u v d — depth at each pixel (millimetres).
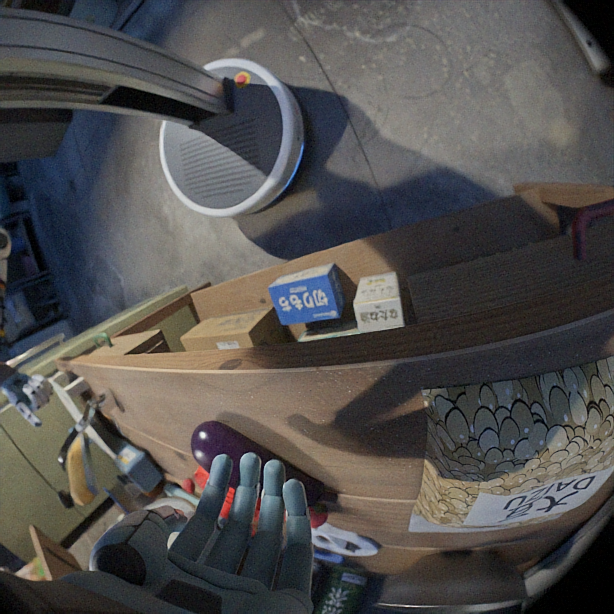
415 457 115
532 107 363
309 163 763
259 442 182
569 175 370
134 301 1700
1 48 117
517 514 58
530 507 54
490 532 104
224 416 189
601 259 72
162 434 298
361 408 120
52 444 568
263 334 812
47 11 622
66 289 2497
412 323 177
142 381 247
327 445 145
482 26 318
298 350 151
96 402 317
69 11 632
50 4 583
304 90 699
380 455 127
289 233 943
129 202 1329
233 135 629
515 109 401
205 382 181
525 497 53
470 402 80
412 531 147
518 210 426
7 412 483
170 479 438
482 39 345
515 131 432
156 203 1223
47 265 2660
